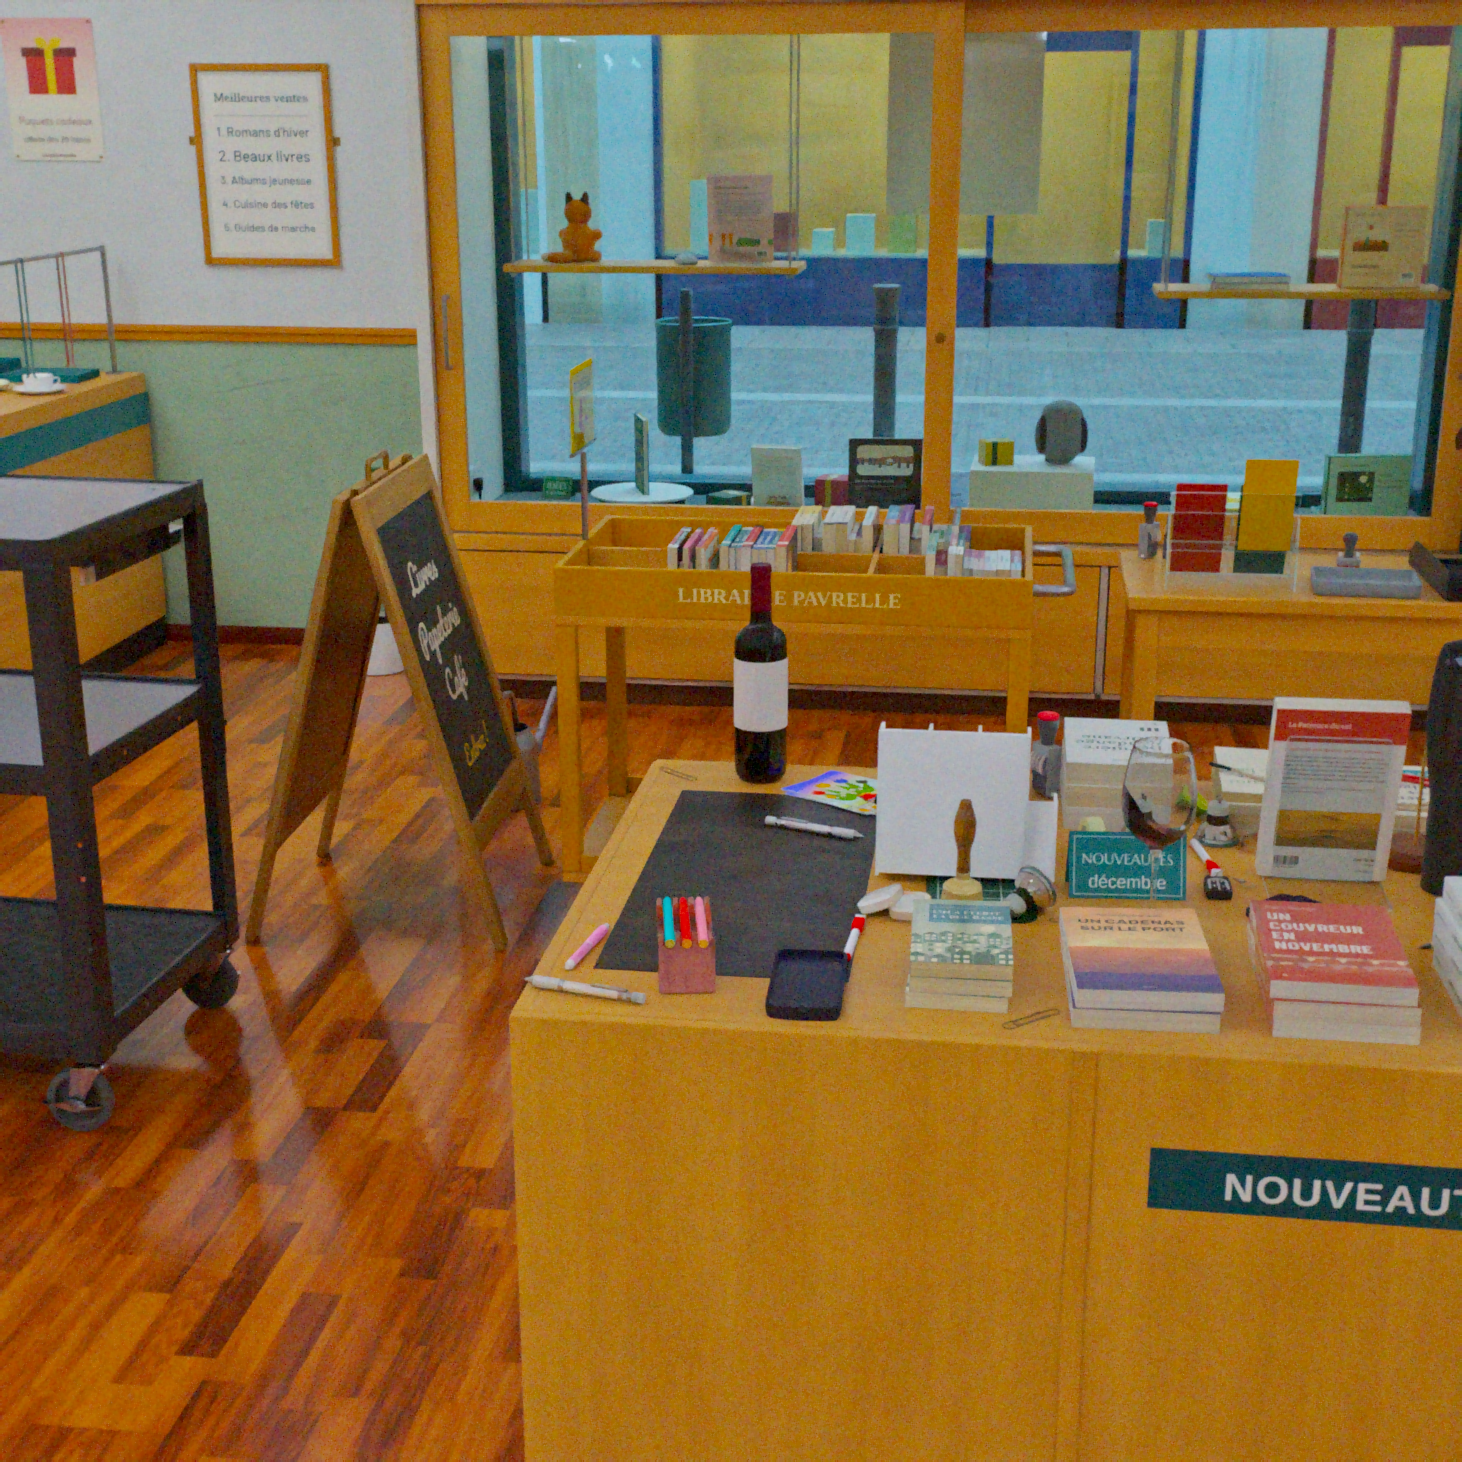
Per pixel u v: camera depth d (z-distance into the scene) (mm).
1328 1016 2071
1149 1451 2185
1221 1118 2061
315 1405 2814
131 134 6371
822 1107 2119
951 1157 2115
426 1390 2844
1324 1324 2112
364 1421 2779
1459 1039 2082
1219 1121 2062
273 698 6176
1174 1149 2077
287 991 4125
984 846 2471
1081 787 2669
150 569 6647
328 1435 2751
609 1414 2266
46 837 5004
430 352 5831
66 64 6331
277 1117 3612
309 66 6216
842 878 2514
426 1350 2935
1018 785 2451
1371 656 5725
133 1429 2768
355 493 4113
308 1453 2715
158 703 3736
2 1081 3753
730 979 2226
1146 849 2448
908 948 2307
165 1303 3055
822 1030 2102
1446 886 2223
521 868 4786
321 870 4779
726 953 2292
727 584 4010
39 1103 3669
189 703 3746
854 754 5622
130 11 6260
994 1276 2149
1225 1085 2050
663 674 6028
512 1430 2758
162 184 6403
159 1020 3998
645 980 2225
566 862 4234
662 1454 2272
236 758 5606
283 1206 3320
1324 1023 2075
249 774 5471
